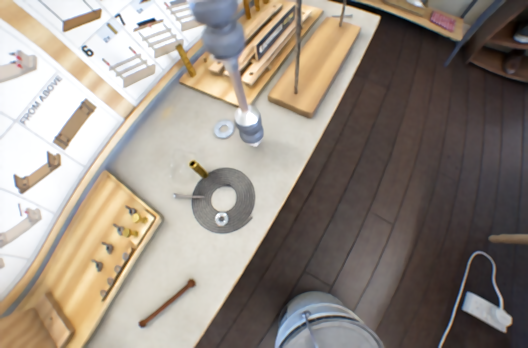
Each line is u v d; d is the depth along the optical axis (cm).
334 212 100.2
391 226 93.1
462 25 121.7
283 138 32.0
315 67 34.6
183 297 25.1
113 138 32.9
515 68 107.2
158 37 34.8
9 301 24.5
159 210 30.0
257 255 96.4
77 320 24.3
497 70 112.2
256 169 30.6
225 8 11.7
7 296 24.5
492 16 106.2
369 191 100.8
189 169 31.9
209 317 23.9
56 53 24.3
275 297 88.5
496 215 84.6
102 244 28.6
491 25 102.9
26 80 22.4
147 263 27.3
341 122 117.0
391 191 99.2
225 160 31.8
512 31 101.9
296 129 32.3
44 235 27.8
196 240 27.8
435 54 130.0
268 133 32.6
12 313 24.6
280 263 93.9
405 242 89.3
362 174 104.4
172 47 37.2
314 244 95.2
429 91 118.2
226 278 25.6
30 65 22.3
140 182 32.2
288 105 32.7
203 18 12.1
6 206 23.4
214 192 30.1
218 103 36.0
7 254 24.2
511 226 81.3
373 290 83.8
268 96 33.6
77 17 24.7
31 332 21.9
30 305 25.7
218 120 34.7
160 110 37.2
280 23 35.5
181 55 33.4
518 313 68.9
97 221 30.1
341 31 37.6
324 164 109.0
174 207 29.9
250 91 35.1
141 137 35.5
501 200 86.9
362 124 115.0
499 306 70.4
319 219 99.1
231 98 35.1
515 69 107.1
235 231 27.7
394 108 116.4
